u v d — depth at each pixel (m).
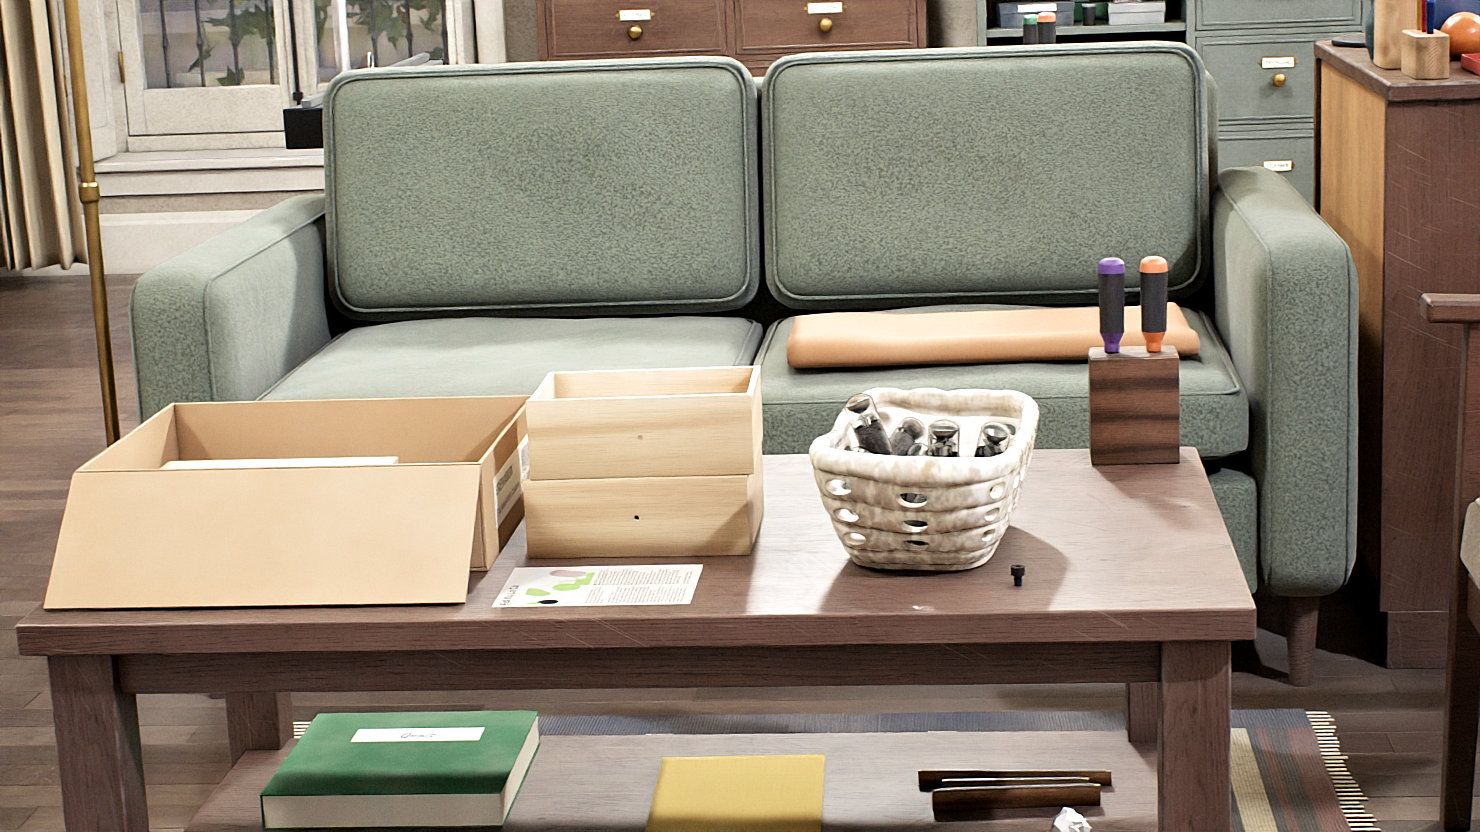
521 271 3.737
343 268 3.779
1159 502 2.518
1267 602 3.689
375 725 2.784
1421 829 2.832
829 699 3.349
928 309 3.677
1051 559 2.334
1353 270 3.159
